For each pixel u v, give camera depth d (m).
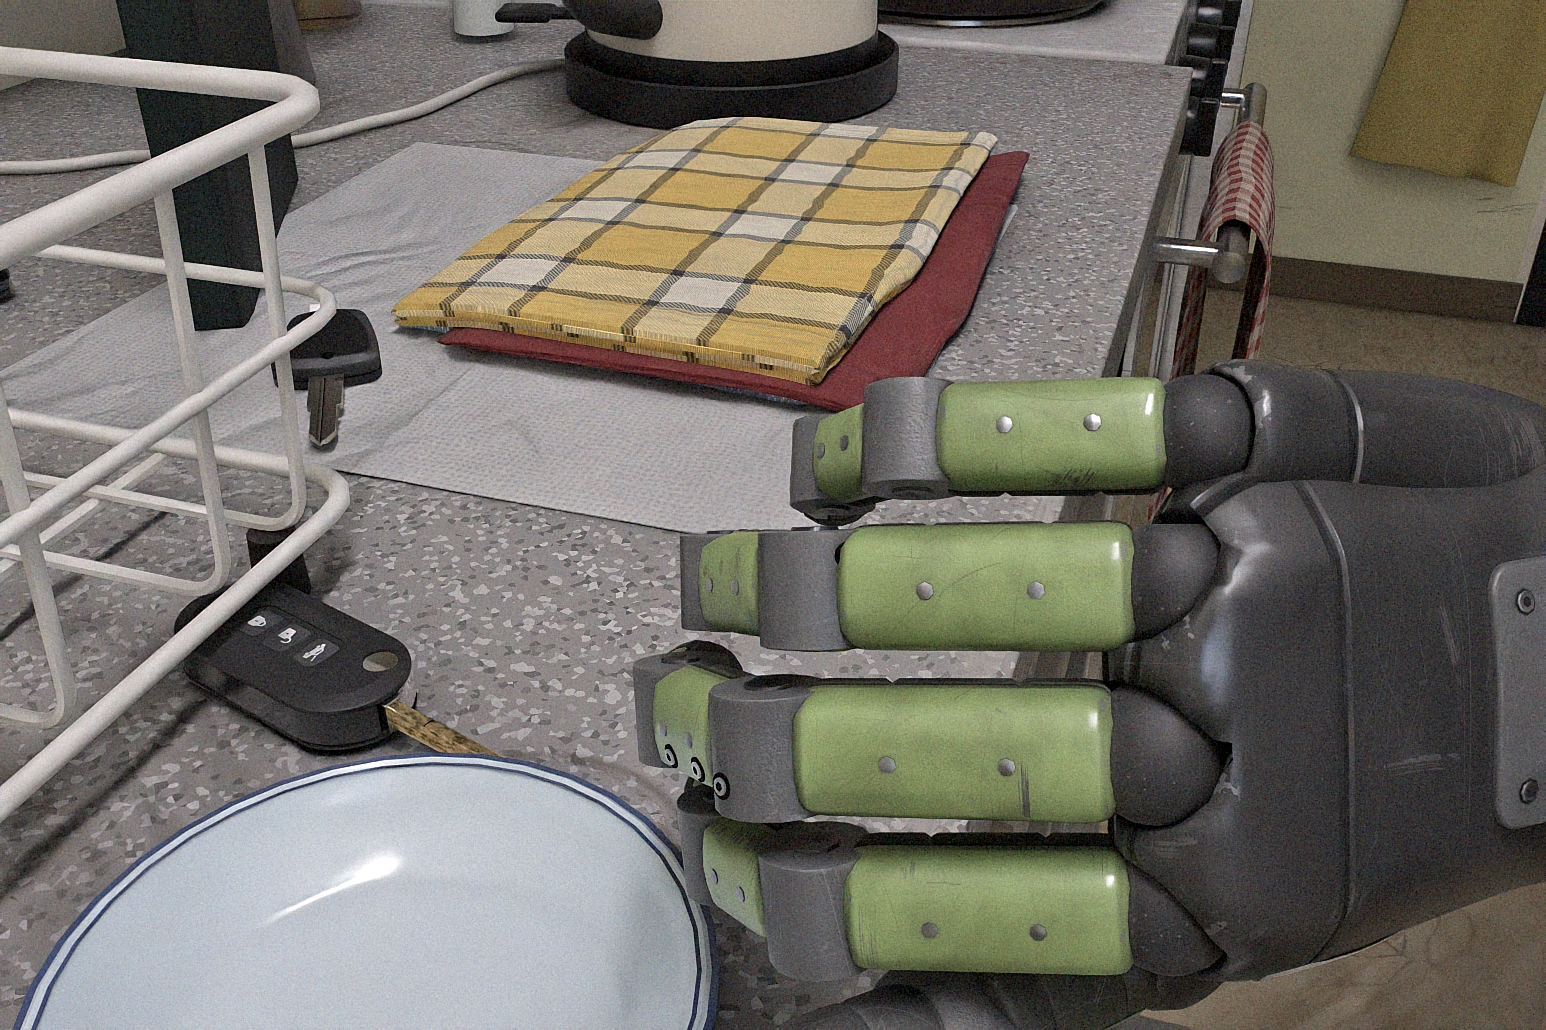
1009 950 0.180
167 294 0.538
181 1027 0.250
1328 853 0.173
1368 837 0.175
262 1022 0.251
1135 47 0.861
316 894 0.275
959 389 0.186
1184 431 0.177
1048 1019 0.192
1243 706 0.168
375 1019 0.251
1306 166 2.743
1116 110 0.753
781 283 0.497
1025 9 0.893
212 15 0.498
